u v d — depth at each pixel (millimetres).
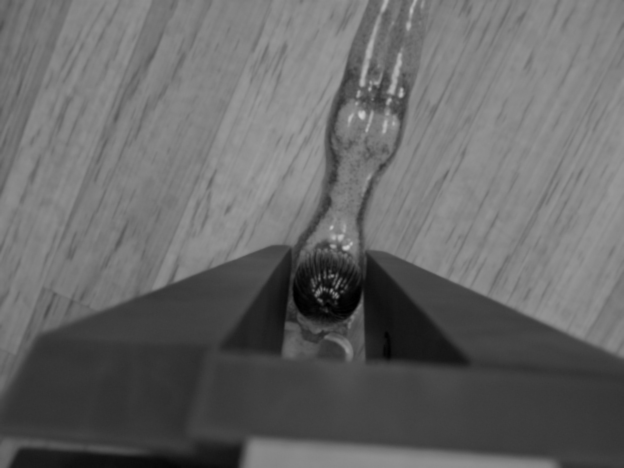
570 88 151
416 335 61
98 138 159
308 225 142
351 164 132
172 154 159
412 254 159
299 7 152
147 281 164
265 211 160
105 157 160
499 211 156
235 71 155
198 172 159
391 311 82
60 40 156
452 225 158
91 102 158
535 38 150
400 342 71
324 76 154
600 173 154
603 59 150
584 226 156
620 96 151
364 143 129
